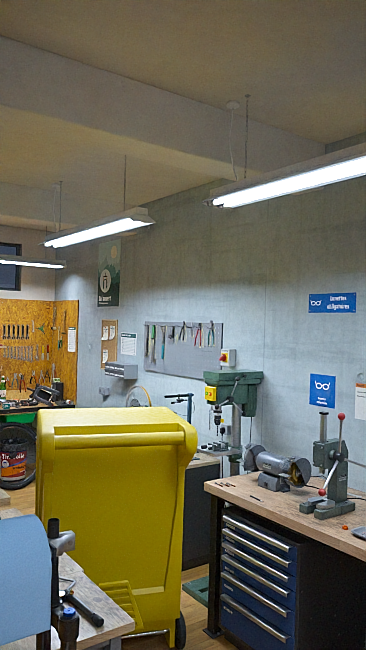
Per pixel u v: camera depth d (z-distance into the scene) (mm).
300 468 2915
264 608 2777
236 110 2823
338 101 2677
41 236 6758
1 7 1946
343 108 2761
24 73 2195
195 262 4404
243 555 2865
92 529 2795
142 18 1992
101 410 3194
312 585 2644
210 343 4201
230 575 2982
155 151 2675
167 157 2767
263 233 3754
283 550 2674
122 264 5418
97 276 5878
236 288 3981
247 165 2932
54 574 1272
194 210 4425
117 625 1641
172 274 4678
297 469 2927
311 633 2649
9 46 2156
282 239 3603
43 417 2932
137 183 4360
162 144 2602
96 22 2027
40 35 2131
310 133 3130
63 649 1213
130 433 2739
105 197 4882
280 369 3602
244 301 3906
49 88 2259
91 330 5982
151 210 4977
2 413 5812
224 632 3139
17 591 850
